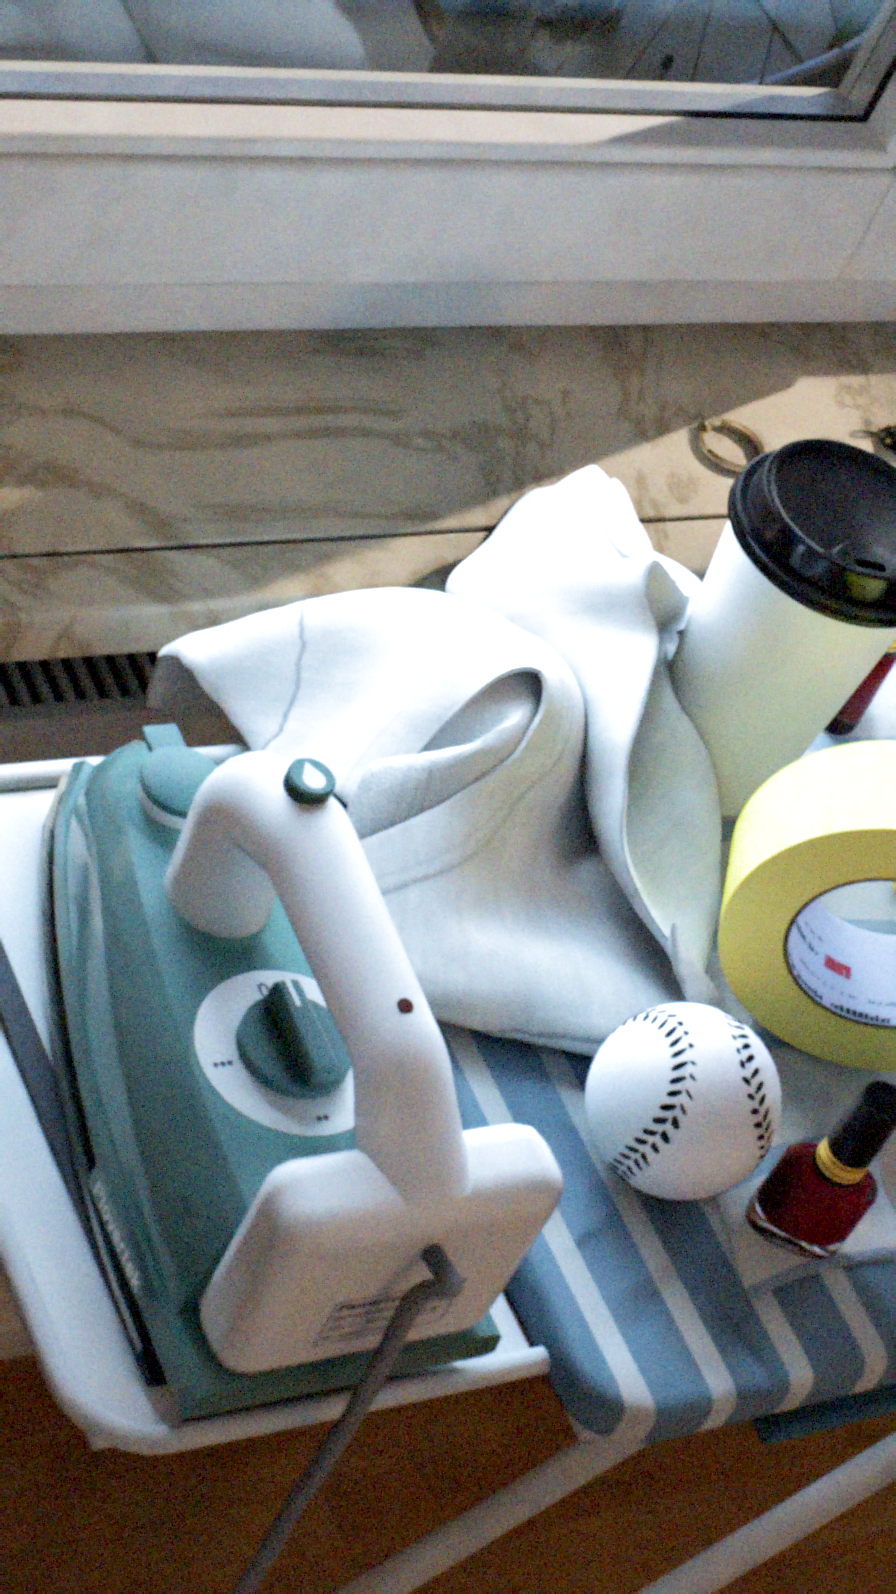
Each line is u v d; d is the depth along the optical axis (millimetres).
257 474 1431
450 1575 2051
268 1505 2036
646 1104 1145
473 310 1563
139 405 1432
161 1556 1977
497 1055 1205
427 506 1461
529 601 1315
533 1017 1204
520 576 1327
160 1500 2007
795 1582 2152
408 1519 2070
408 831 1214
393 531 1441
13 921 1183
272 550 1400
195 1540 1996
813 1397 1165
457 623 1276
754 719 1304
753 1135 1153
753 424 1604
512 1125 1052
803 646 1272
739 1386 1139
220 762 1278
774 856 1203
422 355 1539
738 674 1293
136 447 1412
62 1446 2006
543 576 1318
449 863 1215
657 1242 1171
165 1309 1051
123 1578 1955
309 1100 1078
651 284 1609
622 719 1264
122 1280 1078
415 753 1232
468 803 1224
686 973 1225
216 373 1469
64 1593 1931
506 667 1242
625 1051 1158
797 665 1280
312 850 1056
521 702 1241
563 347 1587
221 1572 1986
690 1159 1145
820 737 1408
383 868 1209
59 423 1403
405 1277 1031
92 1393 1052
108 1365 1063
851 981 1265
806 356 1664
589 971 1224
